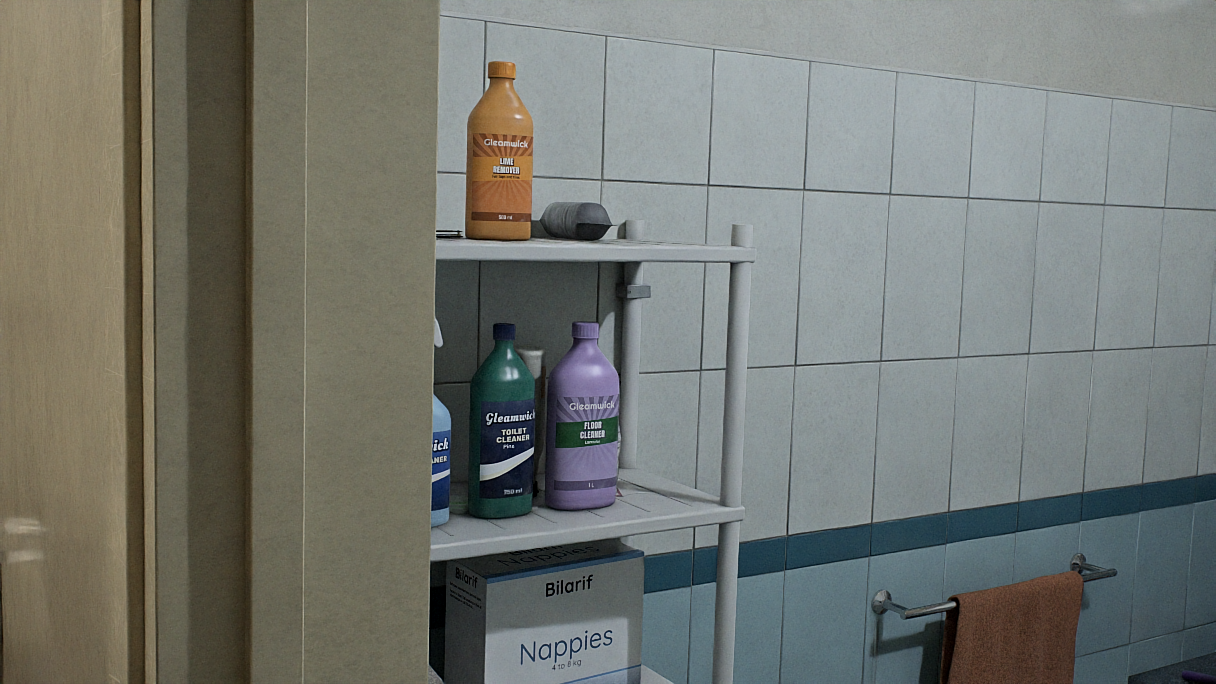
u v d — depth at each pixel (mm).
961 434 2333
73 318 882
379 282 684
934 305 2256
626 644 1775
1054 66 2372
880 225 2163
